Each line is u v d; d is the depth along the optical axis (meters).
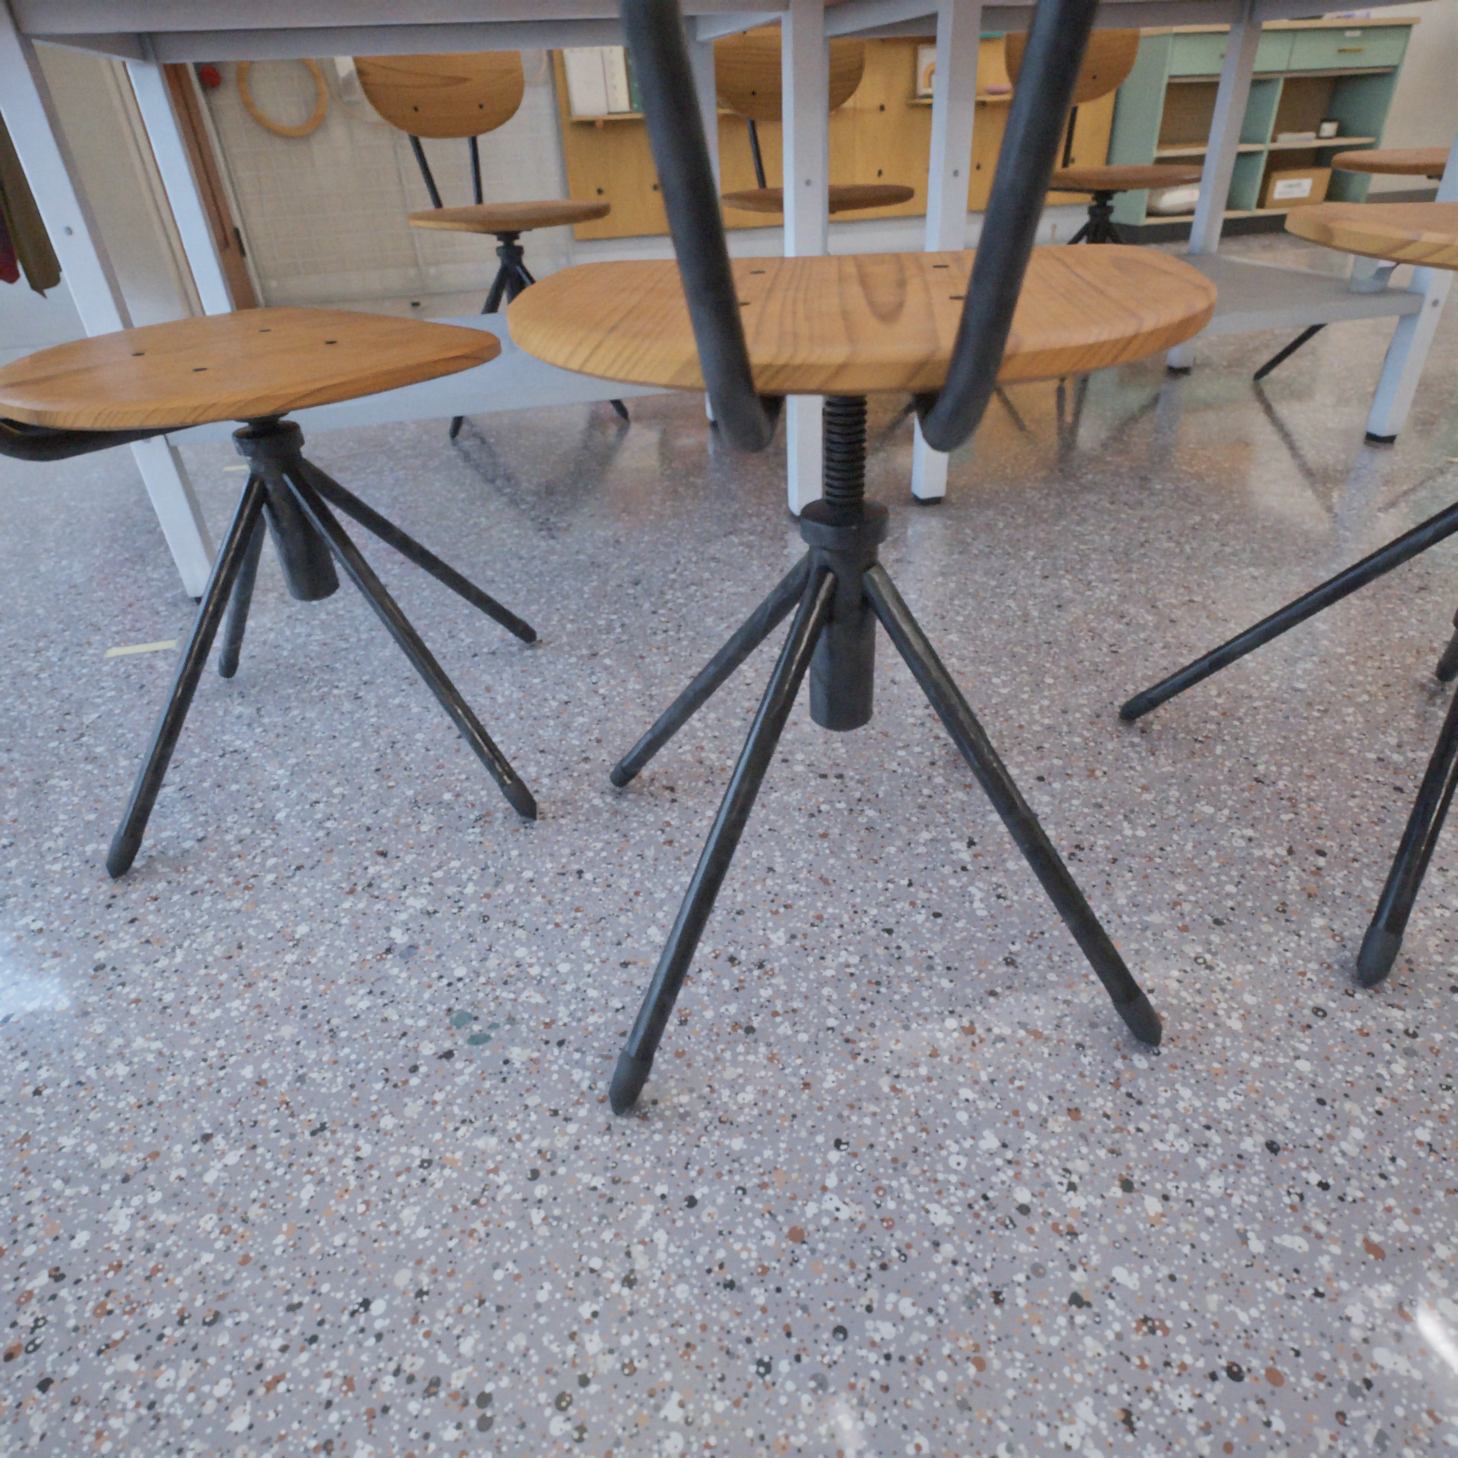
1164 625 1.253
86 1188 0.644
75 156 2.570
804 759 1.031
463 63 2.106
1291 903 0.820
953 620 1.291
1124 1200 0.607
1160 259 0.599
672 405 2.296
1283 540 1.469
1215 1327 0.543
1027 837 0.678
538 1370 0.539
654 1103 0.681
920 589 1.376
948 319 0.475
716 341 0.382
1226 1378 0.521
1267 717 1.062
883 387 0.427
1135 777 0.980
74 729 1.147
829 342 0.441
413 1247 0.601
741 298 0.552
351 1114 0.684
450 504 1.767
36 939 0.847
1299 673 1.138
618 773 0.969
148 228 2.690
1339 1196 0.604
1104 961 0.685
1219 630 1.236
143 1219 0.624
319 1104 0.692
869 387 0.427
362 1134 0.670
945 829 0.923
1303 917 0.806
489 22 1.669
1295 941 0.784
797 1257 0.586
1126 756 1.011
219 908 0.871
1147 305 0.478
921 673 0.670
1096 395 2.213
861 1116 0.665
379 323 0.952
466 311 3.557
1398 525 1.500
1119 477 1.739
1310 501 1.601
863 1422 0.511
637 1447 0.506
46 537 1.709
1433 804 0.731
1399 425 1.824
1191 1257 0.576
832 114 3.801
